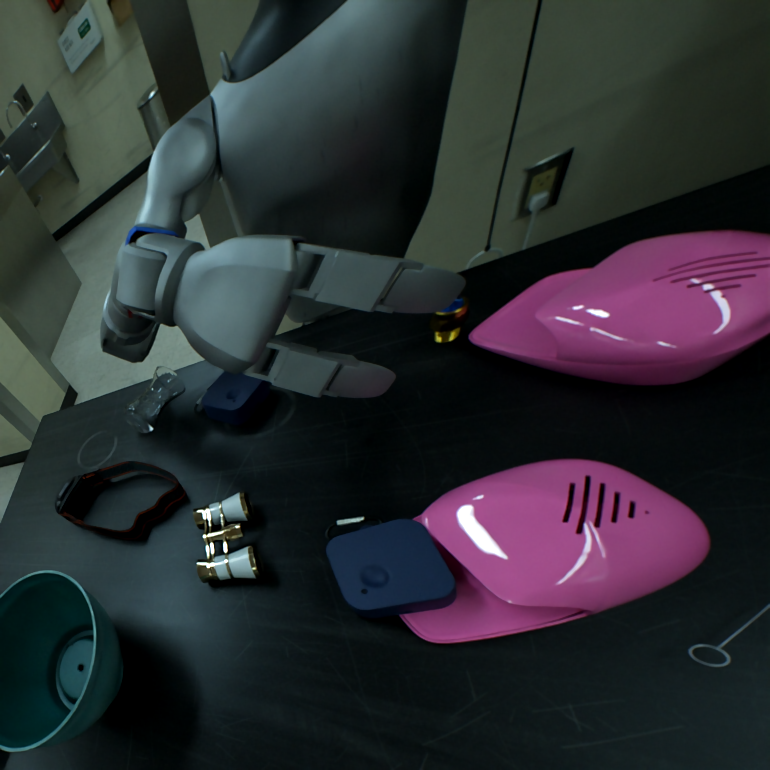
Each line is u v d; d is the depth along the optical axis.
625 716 0.190
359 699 0.256
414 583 0.238
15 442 2.333
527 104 0.702
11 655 0.401
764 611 0.176
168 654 0.353
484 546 0.220
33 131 3.848
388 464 0.316
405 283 0.212
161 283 0.277
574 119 0.703
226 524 0.382
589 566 0.189
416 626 0.249
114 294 0.365
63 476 0.603
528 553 0.204
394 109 0.336
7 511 0.658
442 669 0.238
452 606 0.242
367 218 0.409
